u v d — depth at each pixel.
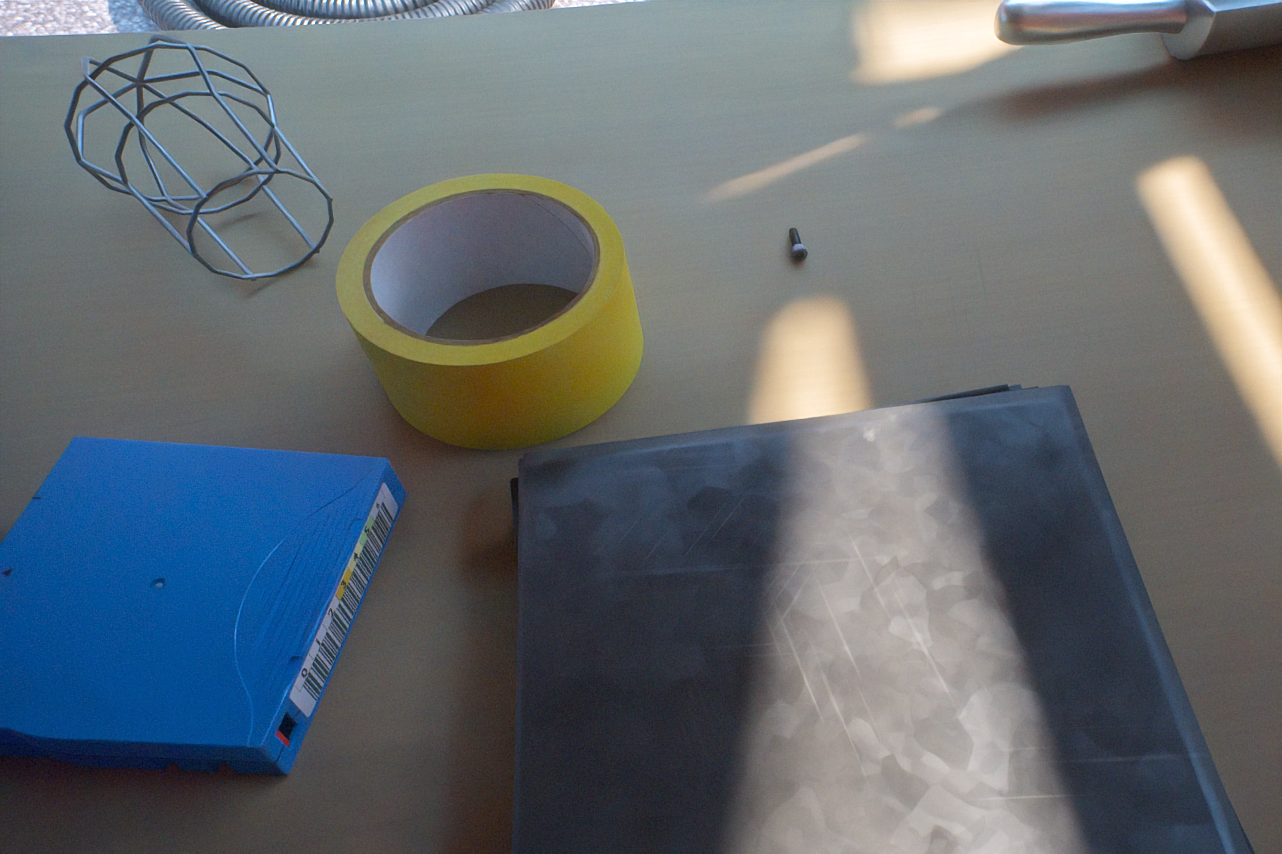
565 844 0.327
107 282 0.488
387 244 0.435
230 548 0.386
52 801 0.361
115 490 0.400
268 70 0.572
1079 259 0.494
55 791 0.363
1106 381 0.453
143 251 0.499
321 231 0.507
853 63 0.577
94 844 0.353
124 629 0.369
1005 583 0.375
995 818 0.330
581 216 0.442
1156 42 0.582
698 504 0.395
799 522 0.390
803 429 0.414
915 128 0.547
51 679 0.360
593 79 0.571
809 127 0.549
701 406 0.448
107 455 0.409
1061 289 0.483
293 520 0.392
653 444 0.411
